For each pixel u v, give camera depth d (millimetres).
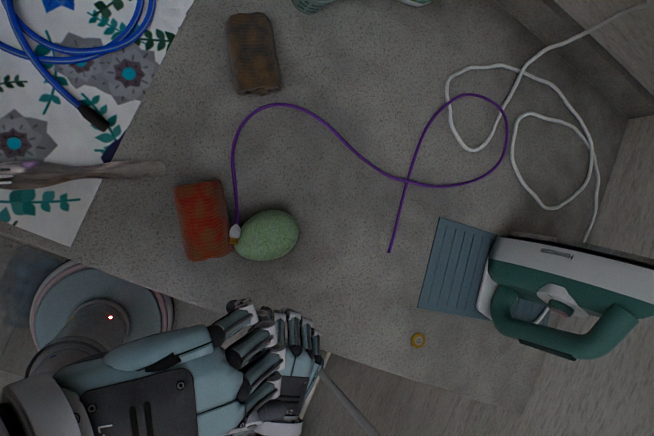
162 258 488
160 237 486
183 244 472
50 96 434
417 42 592
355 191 571
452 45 614
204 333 166
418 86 597
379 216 587
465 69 617
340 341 578
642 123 744
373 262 588
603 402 608
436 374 640
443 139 617
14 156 425
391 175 584
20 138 426
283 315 376
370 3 562
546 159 695
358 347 588
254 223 479
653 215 659
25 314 1190
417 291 617
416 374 627
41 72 419
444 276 628
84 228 455
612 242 706
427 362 633
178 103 483
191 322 1369
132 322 1163
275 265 538
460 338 652
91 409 137
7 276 1168
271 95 522
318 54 540
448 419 862
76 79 442
